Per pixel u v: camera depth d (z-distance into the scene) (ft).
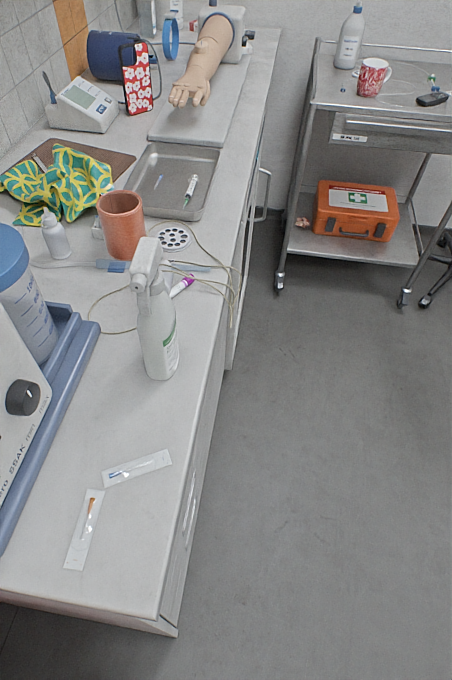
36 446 1.652
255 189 4.974
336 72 4.926
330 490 4.602
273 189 7.259
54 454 1.734
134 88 3.561
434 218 7.213
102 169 2.881
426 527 4.387
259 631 3.782
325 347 5.859
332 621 3.845
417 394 5.414
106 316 2.221
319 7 5.183
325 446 4.926
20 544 1.517
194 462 3.026
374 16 5.169
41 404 1.655
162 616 2.488
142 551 1.514
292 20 5.329
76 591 1.430
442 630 3.826
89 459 1.725
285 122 6.337
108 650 3.664
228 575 4.056
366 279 6.759
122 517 1.586
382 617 3.876
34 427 1.625
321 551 4.214
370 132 4.546
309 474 4.709
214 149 3.182
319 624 3.828
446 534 4.349
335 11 5.190
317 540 4.277
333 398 5.342
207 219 2.783
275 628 3.800
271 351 5.789
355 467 4.775
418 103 4.392
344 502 4.525
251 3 5.258
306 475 4.701
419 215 7.212
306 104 5.791
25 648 3.656
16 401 1.390
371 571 4.113
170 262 2.389
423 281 6.765
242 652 3.683
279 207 7.524
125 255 2.458
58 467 1.700
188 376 1.996
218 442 4.921
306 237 6.146
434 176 6.633
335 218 5.900
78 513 1.590
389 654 3.704
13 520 1.501
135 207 2.441
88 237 2.632
